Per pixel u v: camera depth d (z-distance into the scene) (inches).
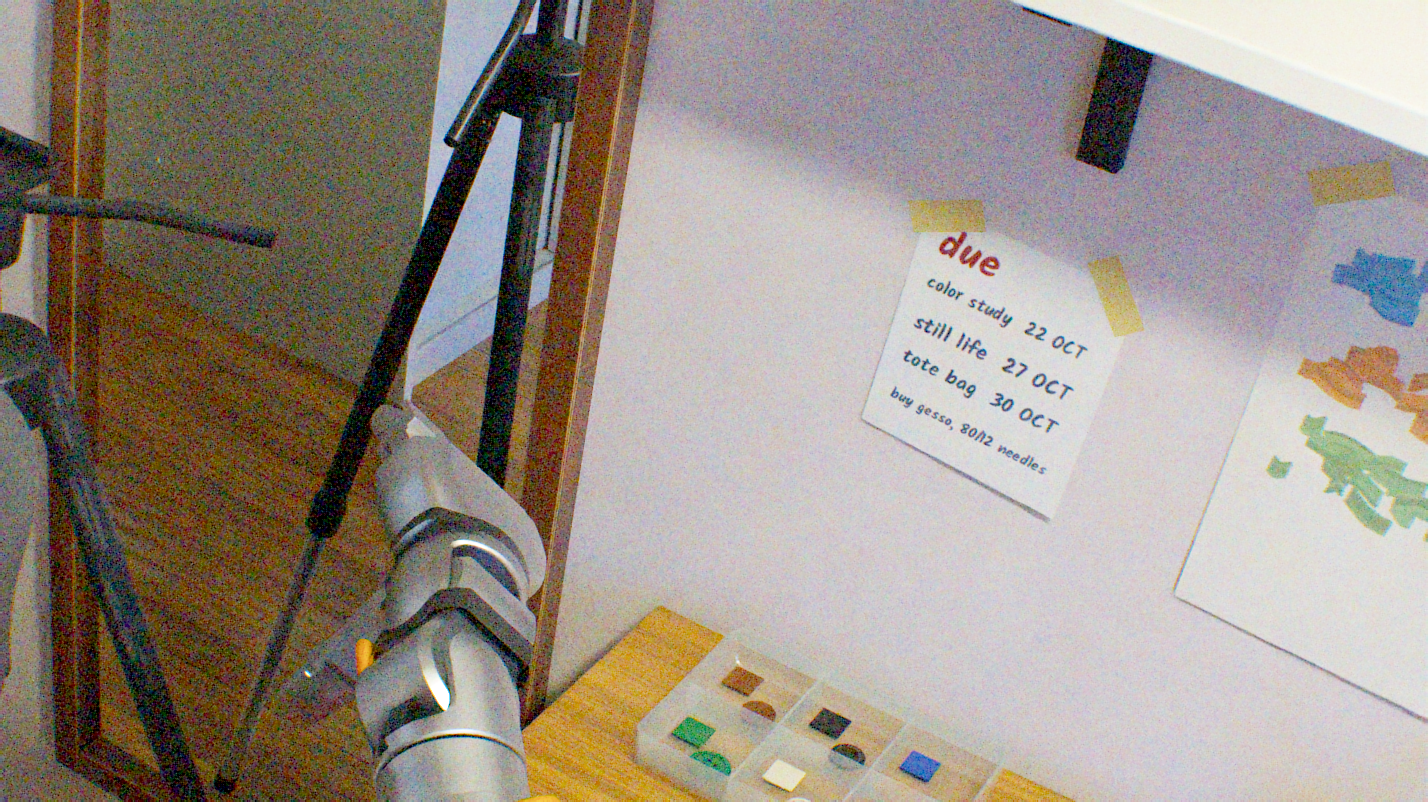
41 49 59.70
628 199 51.59
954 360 48.81
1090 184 45.44
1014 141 45.93
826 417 51.28
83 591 67.61
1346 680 47.04
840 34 46.97
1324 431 44.90
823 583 53.33
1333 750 47.92
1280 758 48.72
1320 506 45.61
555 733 50.26
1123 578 48.95
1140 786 51.01
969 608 51.44
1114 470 47.94
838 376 50.64
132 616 52.50
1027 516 49.58
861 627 53.29
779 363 51.33
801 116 48.31
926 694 53.12
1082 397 47.53
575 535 56.79
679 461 54.04
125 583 51.92
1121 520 48.36
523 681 34.53
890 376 49.83
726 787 48.53
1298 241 43.56
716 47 48.68
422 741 31.82
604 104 49.47
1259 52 34.27
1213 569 47.55
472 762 31.50
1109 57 43.46
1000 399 48.58
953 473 50.13
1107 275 46.04
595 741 50.25
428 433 39.81
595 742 50.22
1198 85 43.30
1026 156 45.93
